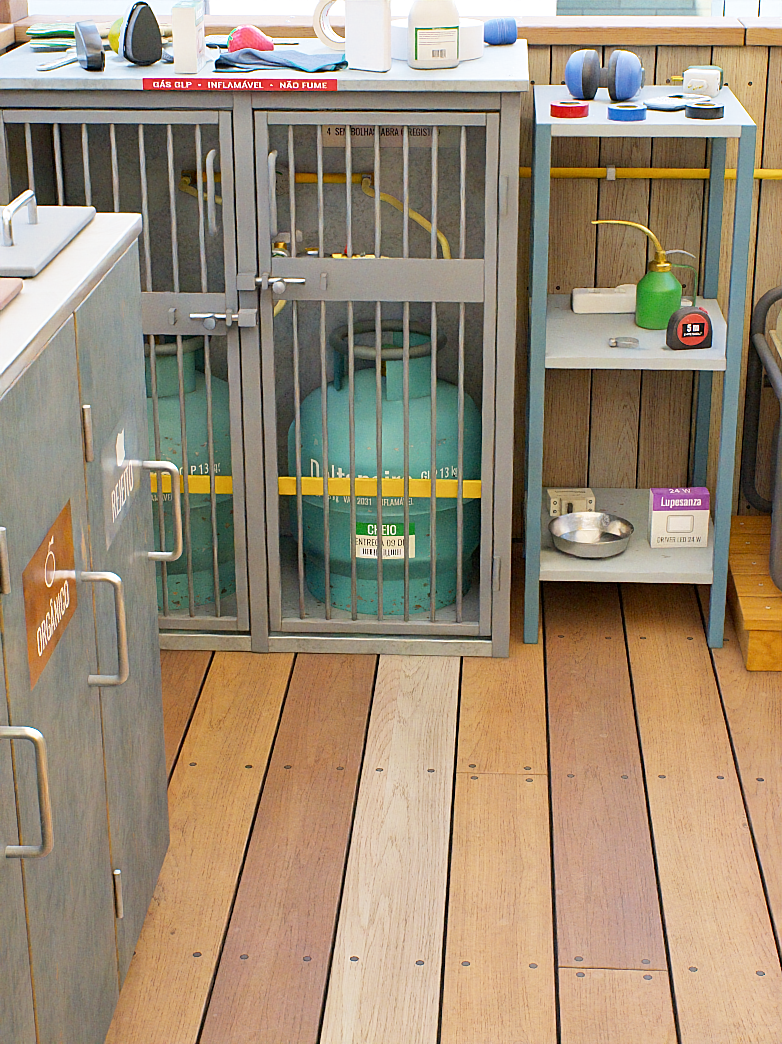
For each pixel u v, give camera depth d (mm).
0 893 1661
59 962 1892
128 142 3410
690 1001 2302
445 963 2381
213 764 2870
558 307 3380
